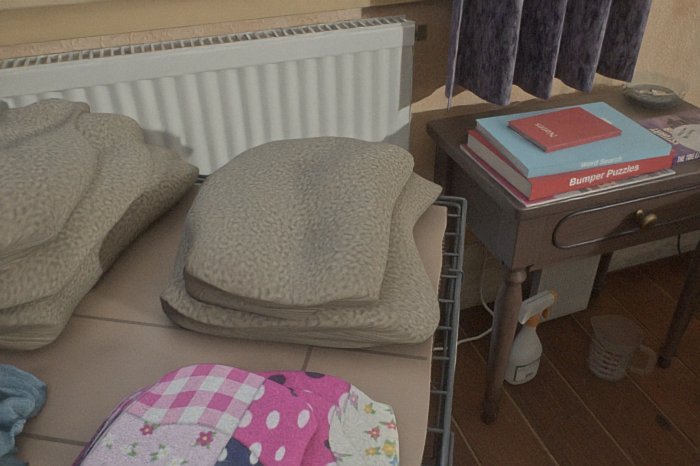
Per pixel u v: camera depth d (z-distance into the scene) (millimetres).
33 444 502
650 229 1058
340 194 640
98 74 924
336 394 521
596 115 1083
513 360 1330
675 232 1146
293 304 555
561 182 945
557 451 1231
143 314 628
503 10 997
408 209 704
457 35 989
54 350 588
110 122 768
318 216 629
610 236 1078
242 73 998
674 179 1011
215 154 1058
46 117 727
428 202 746
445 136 1137
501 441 1251
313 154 720
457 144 1110
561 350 1456
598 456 1221
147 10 956
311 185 659
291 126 1078
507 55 1028
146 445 458
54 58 934
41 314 562
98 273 653
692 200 1105
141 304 641
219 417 478
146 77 950
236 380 512
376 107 1114
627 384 1369
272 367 568
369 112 1121
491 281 1556
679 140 1080
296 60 1016
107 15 942
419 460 486
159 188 729
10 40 917
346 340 572
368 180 653
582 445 1242
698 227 1161
